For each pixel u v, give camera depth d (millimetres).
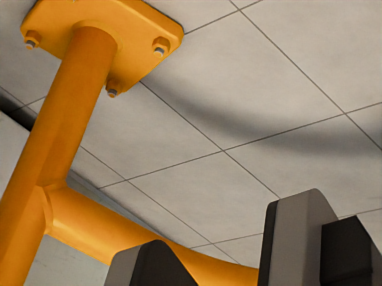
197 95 1602
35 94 1739
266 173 1767
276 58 1458
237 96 1574
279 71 1484
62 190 1298
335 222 115
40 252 1777
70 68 1398
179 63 1536
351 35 1365
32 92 1735
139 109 1689
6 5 1523
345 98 1500
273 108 1577
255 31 1414
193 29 1449
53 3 1437
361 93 1478
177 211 2000
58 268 1800
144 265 124
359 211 1799
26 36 1504
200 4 1394
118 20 1430
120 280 124
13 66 1675
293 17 1364
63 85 1378
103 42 1439
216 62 1507
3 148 1722
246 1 1361
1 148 1719
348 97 1496
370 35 1354
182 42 1485
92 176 1963
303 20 1364
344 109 1527
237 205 1907
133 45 1474
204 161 1789
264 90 1539
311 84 1492
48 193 1280
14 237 1226
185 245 2138
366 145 1599
